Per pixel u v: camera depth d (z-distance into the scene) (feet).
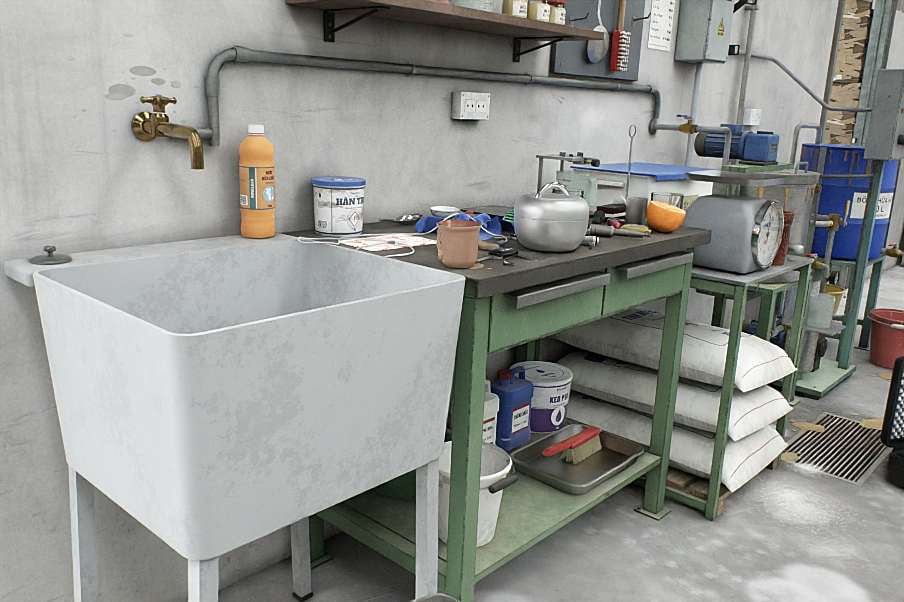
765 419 7.774
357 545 6.777
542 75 7.856
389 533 5.839
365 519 6.019
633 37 8.866
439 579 5.391
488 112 7.179
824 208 12.110
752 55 11.298
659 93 9.514
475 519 5.210
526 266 5.001
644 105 9.476
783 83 12.633
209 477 3.428
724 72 10.939
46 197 4.563
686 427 7.999
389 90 6.377
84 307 3.723
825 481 8.348
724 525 7.367
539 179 7.398
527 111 7.789
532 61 7.692
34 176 4.492
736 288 6.914
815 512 7.683
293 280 5.456
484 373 4.964
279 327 3.504
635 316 8.480
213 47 5.158
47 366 4.759
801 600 6.274
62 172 4.603
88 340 3.778
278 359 3.546
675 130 9.495
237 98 5.363
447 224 4.966
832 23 13.777
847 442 9.387
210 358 3.272
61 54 4.472
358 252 5.077
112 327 3.549
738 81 11.341
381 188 6.524
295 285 5.471
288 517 3.849
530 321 5.224
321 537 6.495
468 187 7.347
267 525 3.757
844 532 7.334
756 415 7.642
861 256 11.245
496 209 7.200
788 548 7.021
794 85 13.008
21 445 4.736
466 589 5.294
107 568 5.327
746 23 11.159
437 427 4.568
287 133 5.722
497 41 7.248
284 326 3.523
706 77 10.558
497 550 5.678
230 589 6.102
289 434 3.713
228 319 5.111
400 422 4.305
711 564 6.721
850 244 12.048
